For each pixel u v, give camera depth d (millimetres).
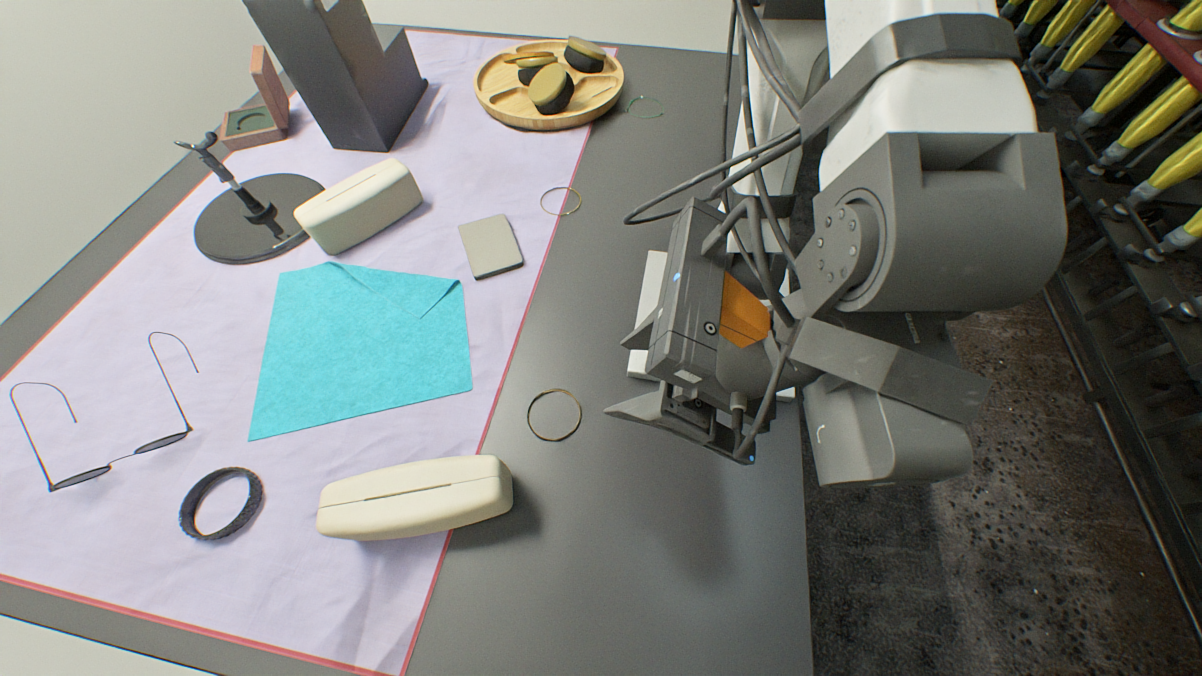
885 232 154
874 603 1020
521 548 413
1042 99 1389
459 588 395
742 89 298
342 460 456
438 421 479
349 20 606
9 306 553
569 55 793
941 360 189
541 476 449
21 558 403
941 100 155
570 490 442
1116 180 1460
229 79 785
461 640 374
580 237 632
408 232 635
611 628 379
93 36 592
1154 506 1135
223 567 401
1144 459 940
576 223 647
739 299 248
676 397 280
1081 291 1167
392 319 550
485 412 485
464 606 387
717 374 288
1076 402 1296
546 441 469
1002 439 1235
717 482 446
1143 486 1163
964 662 958
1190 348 904
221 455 458
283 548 410
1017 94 156
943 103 155
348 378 505
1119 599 1022
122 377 507
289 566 402
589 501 436
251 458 456
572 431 471
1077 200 1184
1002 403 1295
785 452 463
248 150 740
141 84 656
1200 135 925
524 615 384
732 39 291
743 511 431
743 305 248
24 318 553
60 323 548
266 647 369
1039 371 1353
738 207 214
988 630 990
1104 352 1064
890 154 152
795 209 1744
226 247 600
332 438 468
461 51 925
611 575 401
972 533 1102
